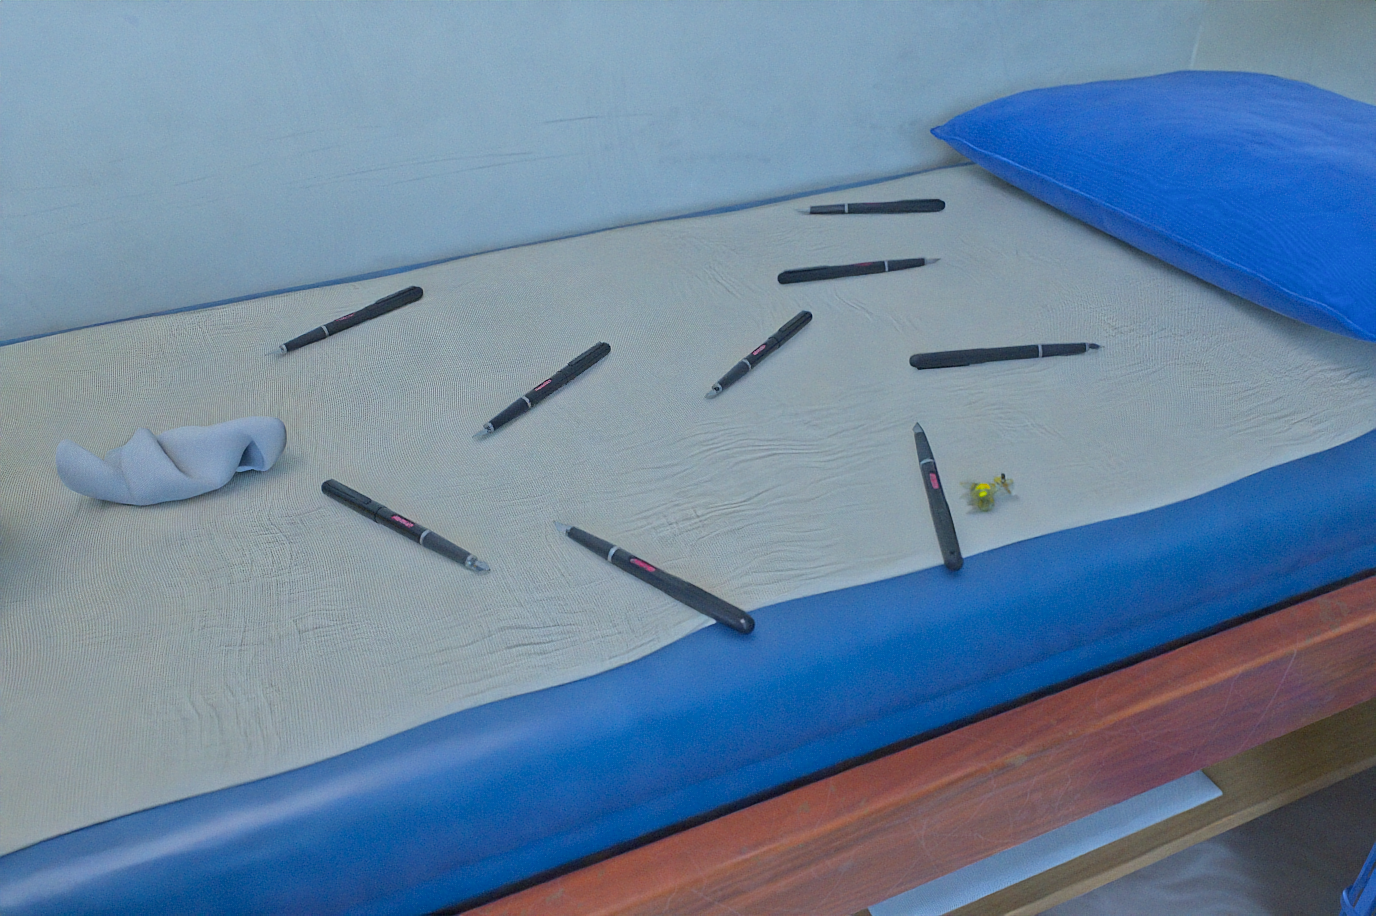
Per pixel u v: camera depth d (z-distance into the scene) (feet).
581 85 3.239
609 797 1.607
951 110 3.794
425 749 1.520
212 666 1.677
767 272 2.890
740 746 1.664
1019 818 1.889
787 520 1.932
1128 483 1.980
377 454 2.191
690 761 1.636
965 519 1.909
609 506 1.996
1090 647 1.912
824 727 1.723
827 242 3.052
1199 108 2.837
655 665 1.638
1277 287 2.319
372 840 1.470
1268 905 2.963
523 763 1.528
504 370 2.478
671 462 2.114
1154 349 2.418
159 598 1.827
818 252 2.992
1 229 2.848
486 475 2.105
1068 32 3.807
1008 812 1.861
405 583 1.831
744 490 2.020
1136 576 1.855
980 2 3.608
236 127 2.935
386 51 2.978
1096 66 3.933
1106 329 2.513
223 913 1.424
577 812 1.597
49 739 1.561
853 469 2.063
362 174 3.131
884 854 1.774
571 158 3.350
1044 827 1.945
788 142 3.613
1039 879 2.620
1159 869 3.074
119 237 2.970
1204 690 1.898
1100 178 2.808
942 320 2.593
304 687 1.627
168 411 2.386
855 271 2.821
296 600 1.806
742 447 2.149
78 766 1.514
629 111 3.340
